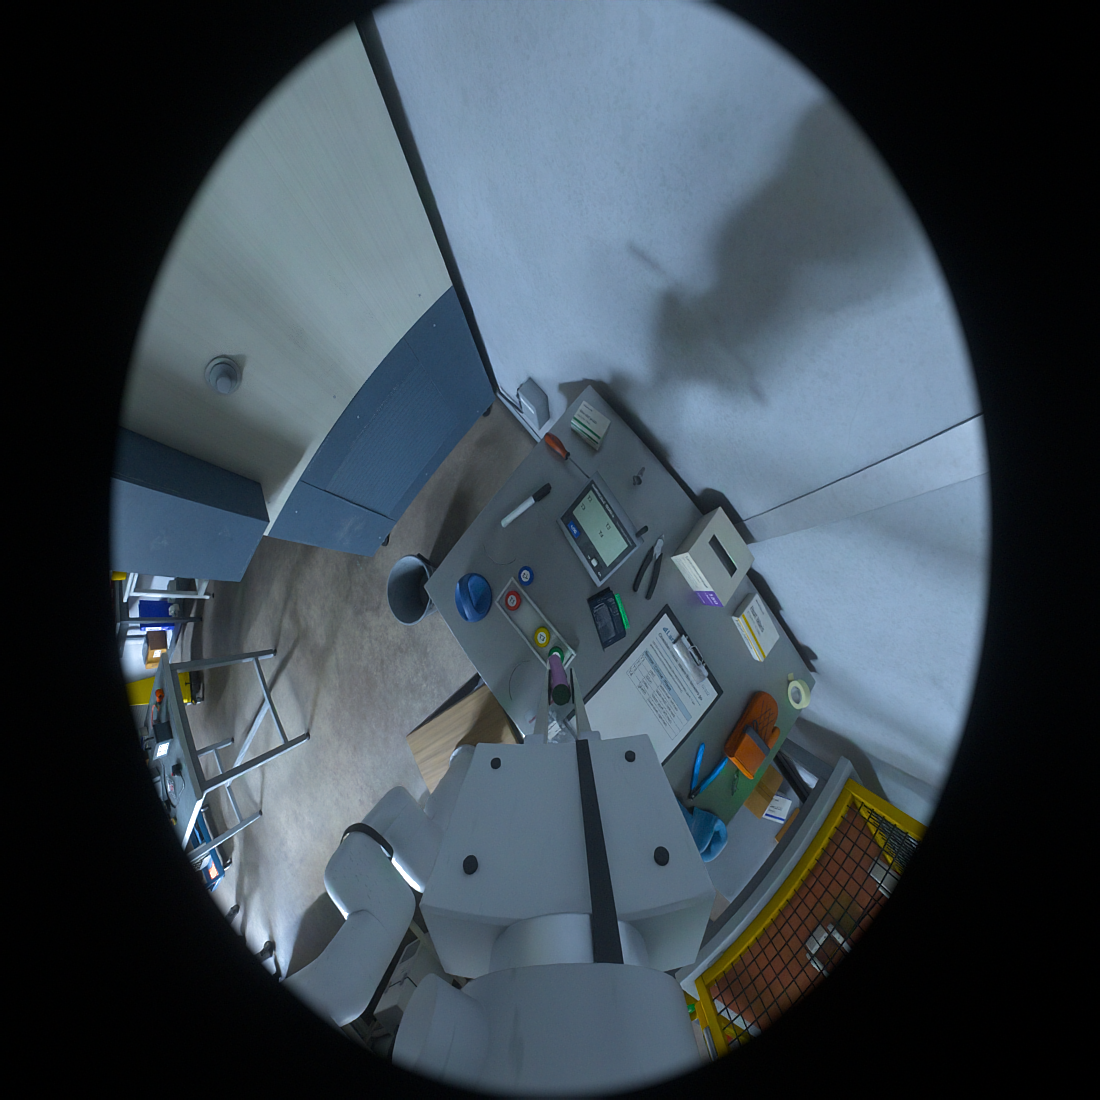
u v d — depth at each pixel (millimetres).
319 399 642
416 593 1351
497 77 218
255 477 573
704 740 471
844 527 260
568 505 523
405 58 247
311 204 344
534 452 592
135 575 832
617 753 122
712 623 507
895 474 168
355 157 348
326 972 129
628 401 559
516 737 629
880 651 273
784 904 350
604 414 594
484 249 577
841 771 415
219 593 1533
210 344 321
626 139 199
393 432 983
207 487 398
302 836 1182
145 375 223
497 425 1492
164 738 537
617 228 295
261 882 1108
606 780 107
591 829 80
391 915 222
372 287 580
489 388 1305
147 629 1069
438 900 59
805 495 298
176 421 317
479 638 541
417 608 1298
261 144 209
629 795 97
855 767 465
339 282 501
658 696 492
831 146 86
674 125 159
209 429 397
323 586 1440
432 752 622
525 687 519
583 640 525
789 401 252
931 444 123
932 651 181
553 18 135
